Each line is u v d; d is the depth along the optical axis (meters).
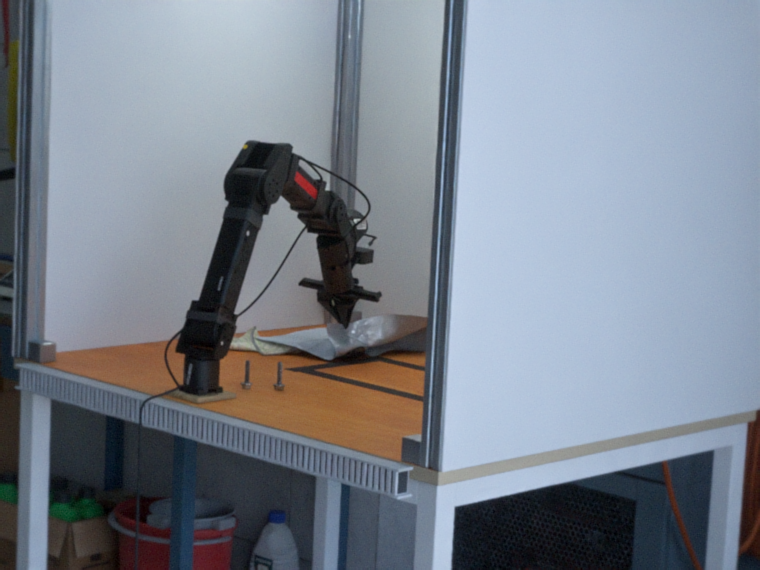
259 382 3.187
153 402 2.986
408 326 3.508
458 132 2.519
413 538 4.153
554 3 2.625
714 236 3.000
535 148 2.637
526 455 2.715
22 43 3.238
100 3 3.355
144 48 3.441
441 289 2.572
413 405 3.051
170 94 3.501
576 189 2.718
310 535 4.215
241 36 3.612
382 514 4.066
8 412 4.548
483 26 2.521
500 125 2.574
